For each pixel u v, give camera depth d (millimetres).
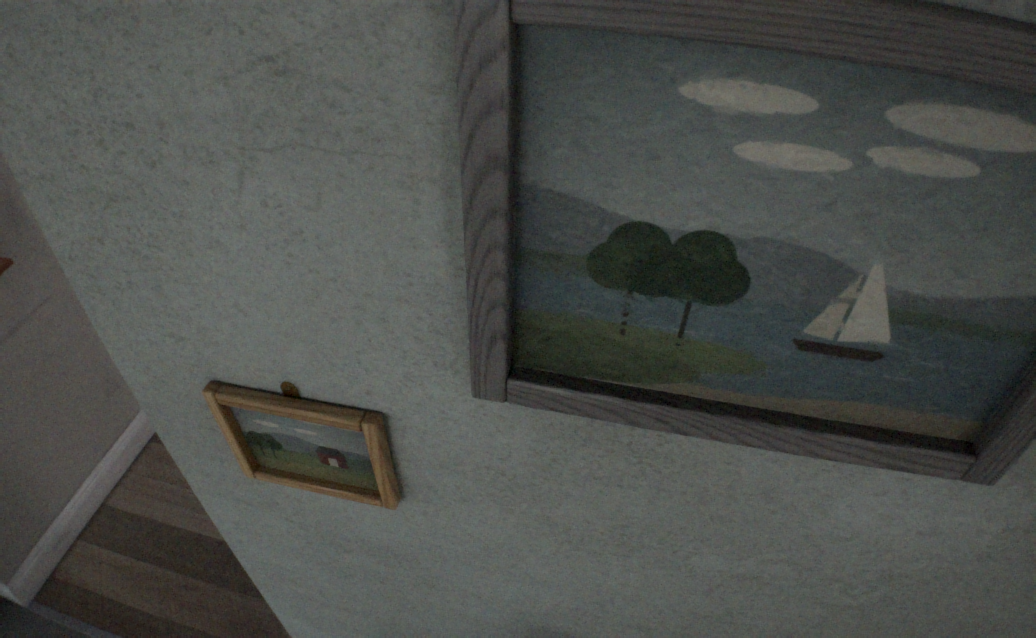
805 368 416
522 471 586
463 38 303
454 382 520
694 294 396
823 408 437
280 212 436
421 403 550
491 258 392
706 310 403
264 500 757
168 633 1739
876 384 412
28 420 1735
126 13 355
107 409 2068
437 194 397
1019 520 483
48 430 1817
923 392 407
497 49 303
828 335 394
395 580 830
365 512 714
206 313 533
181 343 572
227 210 446
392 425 583
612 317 424
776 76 297
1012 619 590
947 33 250
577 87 324
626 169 349
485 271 400
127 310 558
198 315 537
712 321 408
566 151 350
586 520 619
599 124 335
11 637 1674
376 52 342
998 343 367
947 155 300
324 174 406
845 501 513
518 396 477
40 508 1809
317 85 363
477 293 414
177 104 393
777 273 372
